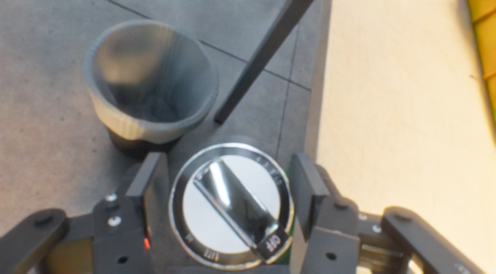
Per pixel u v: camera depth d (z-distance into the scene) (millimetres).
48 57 981
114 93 910
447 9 444
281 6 1517
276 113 1246
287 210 143
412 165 289
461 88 375
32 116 897
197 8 1302
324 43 321
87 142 927
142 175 115
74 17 1069
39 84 938
